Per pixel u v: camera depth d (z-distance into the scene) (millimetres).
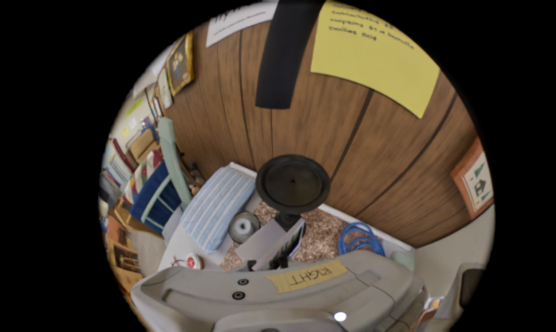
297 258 305
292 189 154
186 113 304
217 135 375
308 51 83
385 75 69
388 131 148
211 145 459
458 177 63
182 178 325
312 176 171
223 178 372
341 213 371
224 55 83
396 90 79
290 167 176
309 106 185
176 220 501
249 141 339
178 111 300
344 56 72
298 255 310
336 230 362
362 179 270
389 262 61
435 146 95
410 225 282
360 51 52
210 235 265
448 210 138
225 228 293
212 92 196
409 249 313
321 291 53
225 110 254
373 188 271
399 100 89
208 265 248
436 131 75
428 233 246
